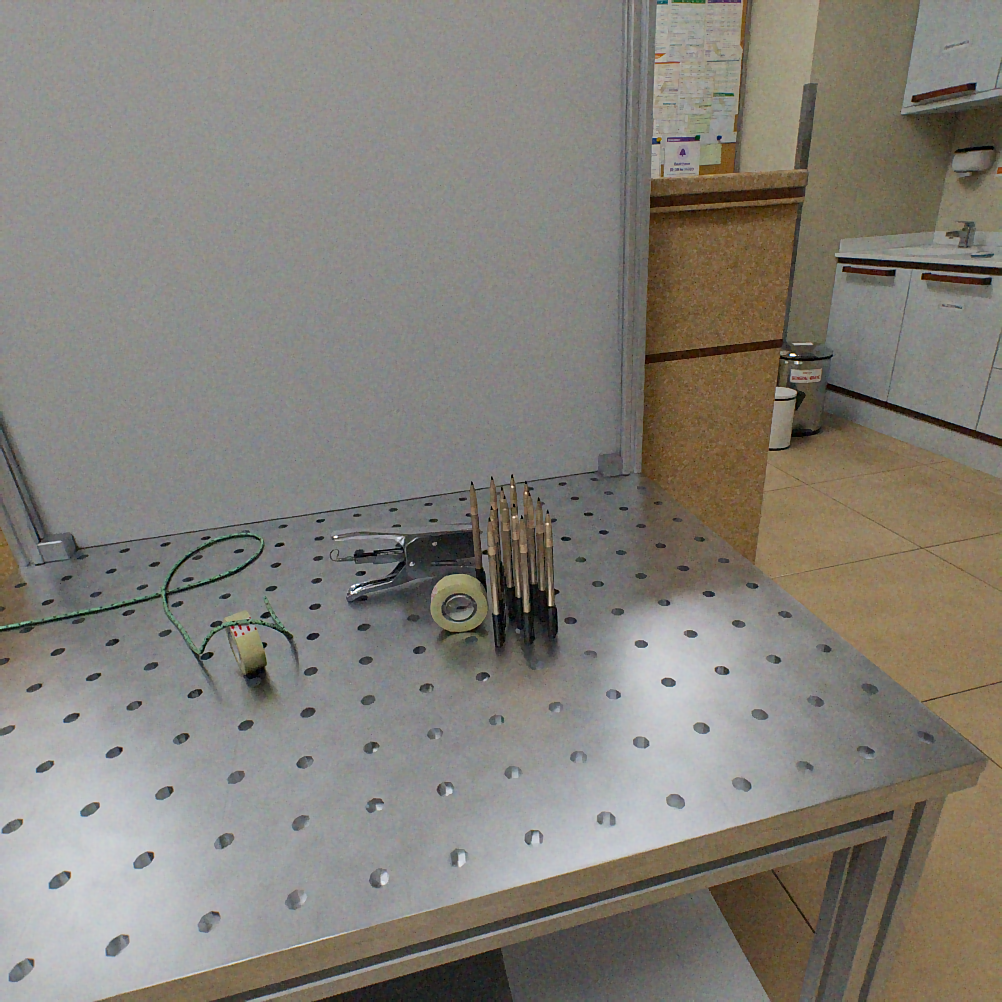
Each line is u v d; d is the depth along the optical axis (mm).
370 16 686
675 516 815
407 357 837
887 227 3318
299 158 722
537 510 575
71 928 375
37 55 636
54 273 711
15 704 561
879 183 3213
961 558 2112
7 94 642
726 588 658
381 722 513
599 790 440
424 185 762
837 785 432
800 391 3079
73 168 678
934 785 444
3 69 634
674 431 1047
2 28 622
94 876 404
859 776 437
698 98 3333
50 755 502
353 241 768
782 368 3170
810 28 2885
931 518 2377
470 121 747
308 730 510
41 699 565
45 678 592
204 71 671
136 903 386
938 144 3206
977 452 2739
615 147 794
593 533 786
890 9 2897
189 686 568
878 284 3087
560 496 894
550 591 577
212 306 760
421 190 763
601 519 820
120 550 825
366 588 688
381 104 720
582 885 397
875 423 3262
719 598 642
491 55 725
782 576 2082
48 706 556
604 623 616
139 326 751
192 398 796
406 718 515
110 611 691
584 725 496
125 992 341
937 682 1594
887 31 2932
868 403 3287
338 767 473
